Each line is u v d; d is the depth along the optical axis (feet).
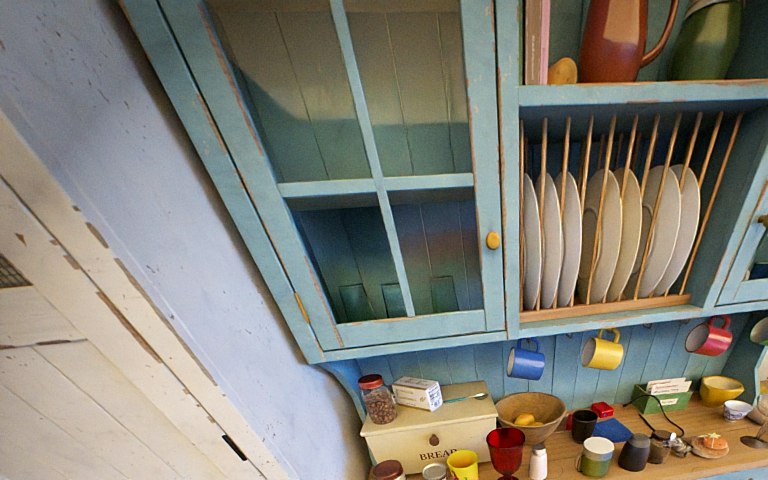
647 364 3.416
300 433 1.863
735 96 1.503
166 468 1.511
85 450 1.372
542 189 1.742
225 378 1.328
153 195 1.127
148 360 1.164
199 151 1.286
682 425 3.241
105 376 1.188
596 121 1.666
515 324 2.042
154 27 1.078
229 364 1.366
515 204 1.610
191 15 1.076
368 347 1.965
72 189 0.868
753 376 3.323
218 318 1.347
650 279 2.176
